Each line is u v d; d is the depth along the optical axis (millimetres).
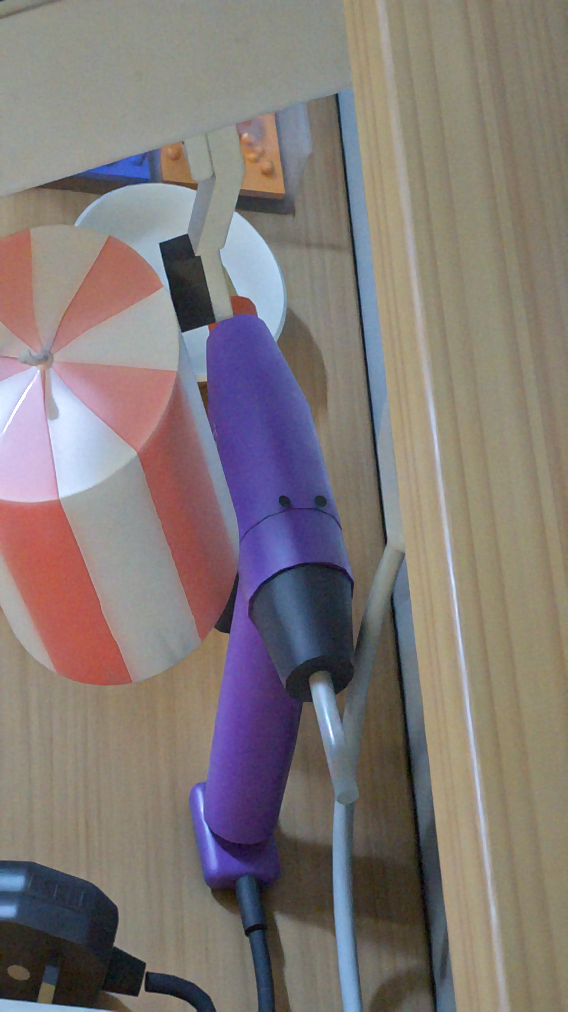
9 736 933
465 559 465
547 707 453
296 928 922
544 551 471
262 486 871
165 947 905
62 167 693
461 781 447
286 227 1095
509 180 518
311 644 846
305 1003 908
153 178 1090
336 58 693
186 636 768
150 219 1052
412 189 510
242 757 897
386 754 970
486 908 430
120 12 681
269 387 891
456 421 482
